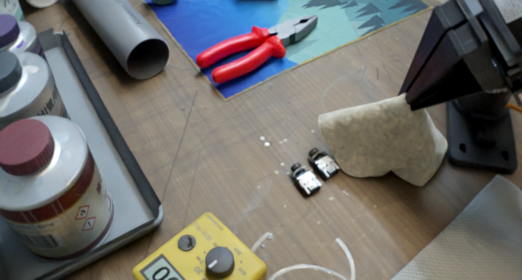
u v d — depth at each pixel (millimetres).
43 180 352
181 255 393
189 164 488
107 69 593
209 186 469
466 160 468
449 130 497
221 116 533
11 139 354
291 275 403
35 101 419
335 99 547
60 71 588
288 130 517
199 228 410
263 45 580
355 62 590
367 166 461
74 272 407
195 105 546
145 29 554
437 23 362
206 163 489
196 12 670
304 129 517
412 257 410
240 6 677
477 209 433
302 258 414
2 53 428
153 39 599
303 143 504
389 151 439
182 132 518
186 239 401
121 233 430
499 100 479
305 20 627
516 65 351
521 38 328
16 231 373
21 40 503
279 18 655
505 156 478
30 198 342
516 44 307
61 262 406
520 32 326
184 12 671
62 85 570
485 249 409
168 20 659
